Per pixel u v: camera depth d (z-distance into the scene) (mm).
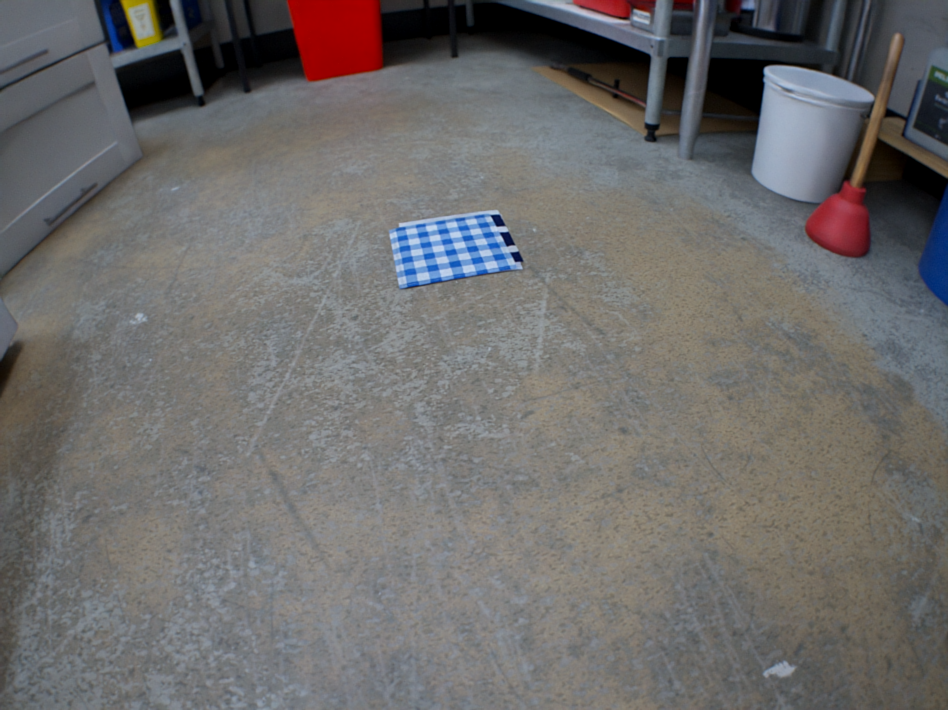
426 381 644
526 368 653
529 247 859
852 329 680
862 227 798
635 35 1106
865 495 480
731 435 558
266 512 511
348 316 746
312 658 400
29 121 951
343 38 1779
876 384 597
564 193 1004
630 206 959
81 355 712
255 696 372
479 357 671
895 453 515
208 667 388
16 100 893
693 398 603
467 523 499
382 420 601
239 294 803
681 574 444
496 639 412
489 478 537
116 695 358
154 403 631
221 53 2208
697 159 1136
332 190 1068
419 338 703
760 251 838
